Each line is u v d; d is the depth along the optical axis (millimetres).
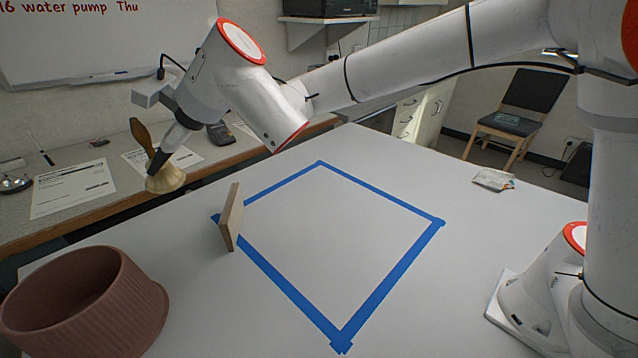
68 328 347
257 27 1435
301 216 767
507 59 2555
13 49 860
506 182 891
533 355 465
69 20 920
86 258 461
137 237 696
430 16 2719
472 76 2833
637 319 247
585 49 185
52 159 977
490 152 2932
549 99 2340
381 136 1235
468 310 533
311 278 594
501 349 473
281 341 483
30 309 405
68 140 1069
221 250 661
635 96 165
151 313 463
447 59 312
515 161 2765
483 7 280
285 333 495
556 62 2317
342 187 890
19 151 981
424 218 762
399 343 481
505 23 272
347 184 905
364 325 507
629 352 265
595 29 167
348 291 567
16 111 932
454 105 3095
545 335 455
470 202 824
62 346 355
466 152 2697
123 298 403
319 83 399
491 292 566
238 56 327
